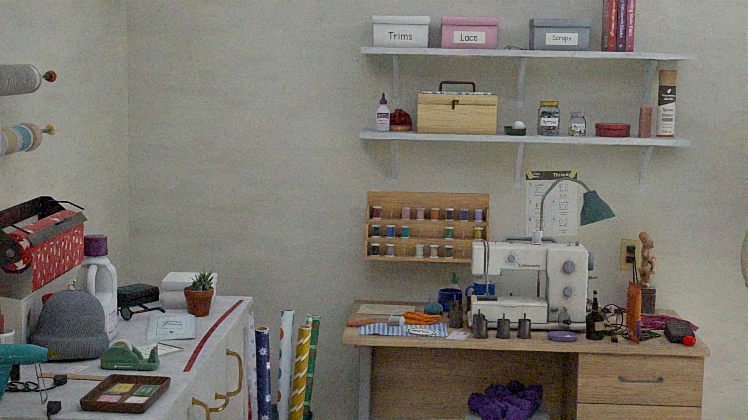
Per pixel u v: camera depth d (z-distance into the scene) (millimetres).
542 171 4415
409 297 4510
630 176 4400
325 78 4413
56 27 3609
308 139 4449
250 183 4484
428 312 4241
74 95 3807
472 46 4158
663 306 4460
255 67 4423
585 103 4372
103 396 2667
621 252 4435
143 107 4467
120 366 2910
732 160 4370
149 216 4524
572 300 4040
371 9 4369
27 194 3391
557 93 4373
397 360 4362
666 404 3900
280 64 4416
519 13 4340
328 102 4425
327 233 4494
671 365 3881
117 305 3508
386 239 4373
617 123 4286
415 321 4100
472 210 4441
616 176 4403
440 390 4369
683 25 4313
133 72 4451
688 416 3901
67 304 2967
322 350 4559
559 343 3883
